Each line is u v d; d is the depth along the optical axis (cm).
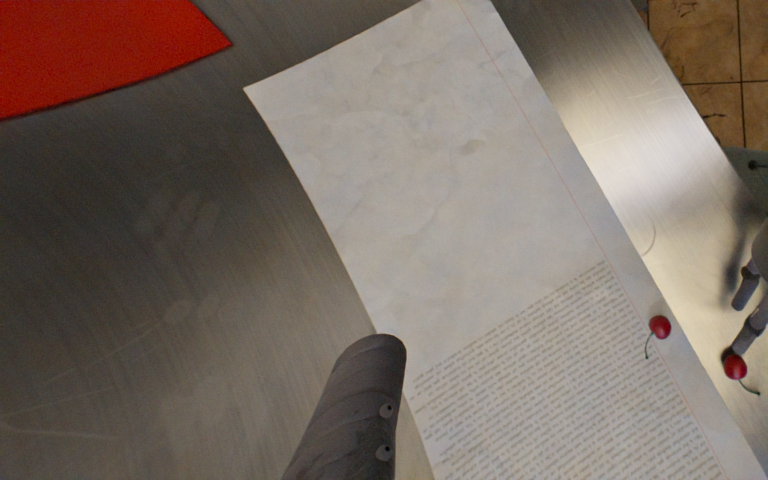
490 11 54.3
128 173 53.3
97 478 50.1
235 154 53.2
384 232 51.5
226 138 53.5
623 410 48.5
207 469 49.7
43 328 51.7
